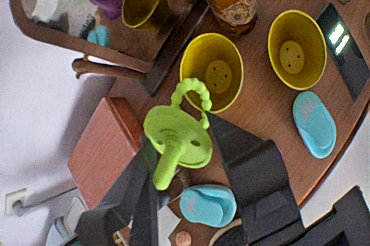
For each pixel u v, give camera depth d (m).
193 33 0.379
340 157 0.316
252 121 0.360
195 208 0.368
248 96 0.361
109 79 0.491
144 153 0.131
